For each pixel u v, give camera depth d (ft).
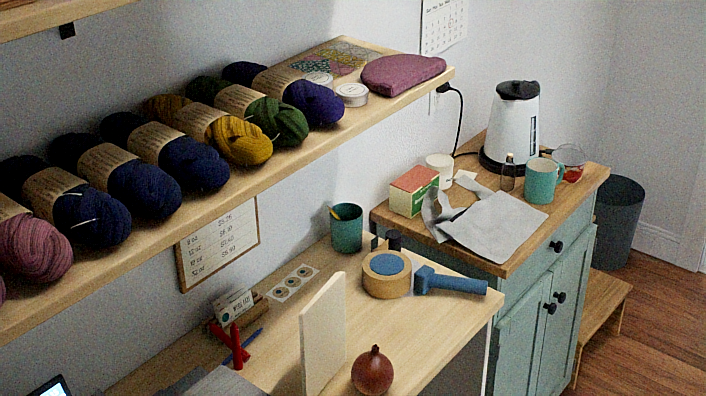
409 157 6.911
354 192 6.378
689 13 9.425
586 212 7.318
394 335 5.211
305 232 6.004
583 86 9.807
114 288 4.631
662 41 9.767
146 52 4.285
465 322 5.315
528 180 6.632
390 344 5.137
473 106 7.587
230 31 4.735
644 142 10.456
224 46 4.733
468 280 5.480
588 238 7.412
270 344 5.147
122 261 3.306
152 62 4.339
